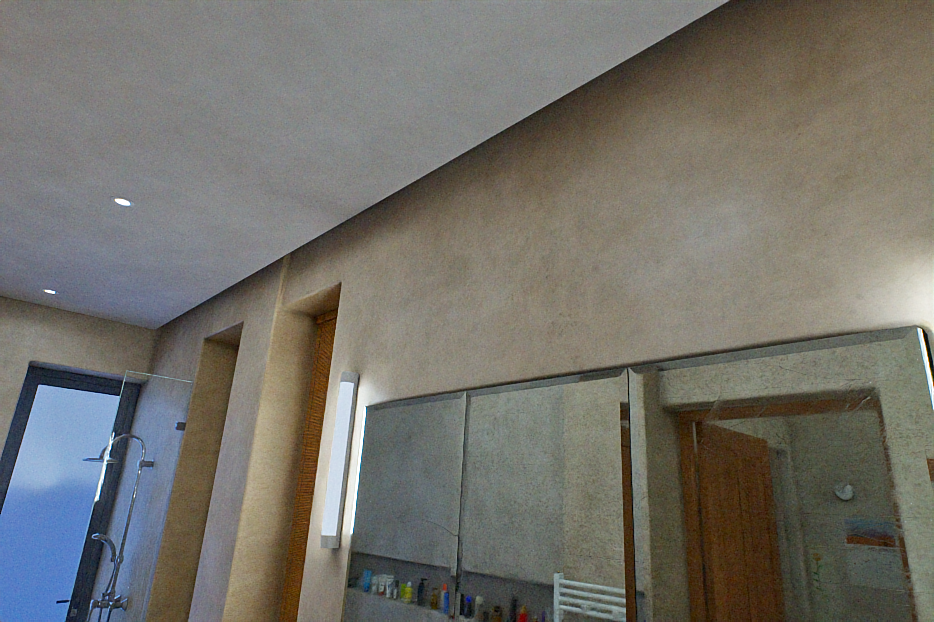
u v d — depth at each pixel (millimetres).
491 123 1711
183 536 3211
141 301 3536
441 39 1414
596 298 1435
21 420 3779
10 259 2989
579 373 1421
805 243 1104
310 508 2556
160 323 3982
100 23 1428
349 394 2108
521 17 1337
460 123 1719
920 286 953
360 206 2239
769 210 1172
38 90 1685
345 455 2048
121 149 1955
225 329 3284
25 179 2187
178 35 1451
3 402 3543
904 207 999
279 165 1994
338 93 1623
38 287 3394
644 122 1467
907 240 983
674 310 1270
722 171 1271
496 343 1656
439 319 1881
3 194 2312
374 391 2050
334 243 2589
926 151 996
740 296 1170
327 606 1926
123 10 1384
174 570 3149
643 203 1405
